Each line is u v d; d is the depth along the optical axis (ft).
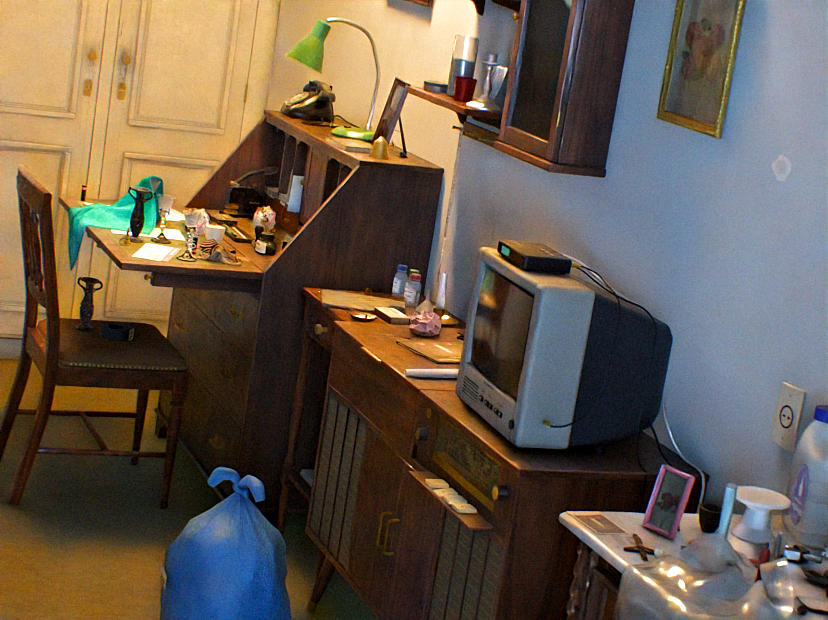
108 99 20.842
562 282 11.687
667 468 10.037
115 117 20.925
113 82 20.813
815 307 11.026
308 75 20.208
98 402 20.129
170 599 13.776
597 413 11.862
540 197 14.615
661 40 12.966
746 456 11.622
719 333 12.010
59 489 17.108
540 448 11.916
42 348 16.640
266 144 18.872
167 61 20.972
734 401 11.792
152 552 15.875
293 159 18.606
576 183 14.047
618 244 13.365
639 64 13.241
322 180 17.402
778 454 11.292
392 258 16.486
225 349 17.051
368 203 16.262
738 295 11.826
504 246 12.182
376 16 18.338
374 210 16.301
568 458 11.786
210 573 13.521
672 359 12.548
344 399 14.398
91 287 17.007
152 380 16.619
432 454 12.732
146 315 21.634
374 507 13.646
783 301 11.346
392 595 13.208
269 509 16.645
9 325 21.089
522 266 11.863
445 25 16.661
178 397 16.760
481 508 11.985
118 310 21.527
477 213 15.737
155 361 16.644
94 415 17.858
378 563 13.500
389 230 16.405
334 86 19.382
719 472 11.905
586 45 13.290
